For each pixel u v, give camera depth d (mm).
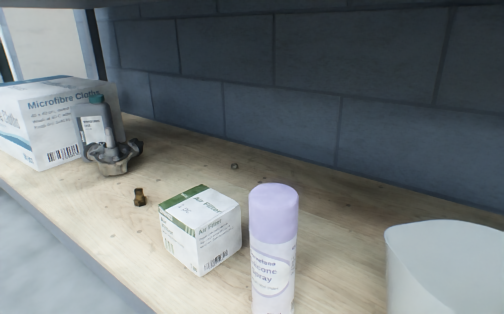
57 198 763
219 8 1018
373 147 834
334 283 493
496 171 677
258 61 983
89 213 698
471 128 681
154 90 1380
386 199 719
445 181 747
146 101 1447
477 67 642
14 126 906
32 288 809
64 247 955
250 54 993
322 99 885
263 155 976
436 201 705
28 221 1089
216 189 785
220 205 538
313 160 972
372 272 512
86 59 1689
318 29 829
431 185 770
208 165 918
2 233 1030
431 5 661
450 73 674
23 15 2339
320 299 466
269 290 401
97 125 918
